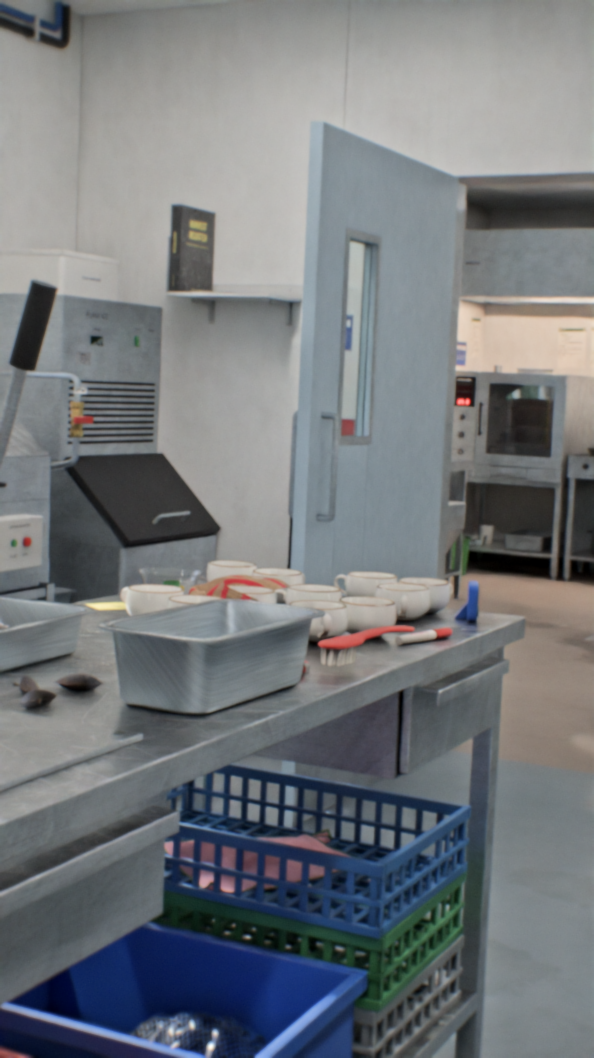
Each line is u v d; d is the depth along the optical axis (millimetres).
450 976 2638
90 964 2494
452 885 2609
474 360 11214
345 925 2340
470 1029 2733
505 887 3905
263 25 5398
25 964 1416
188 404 5649
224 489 5602
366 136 5244
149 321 5578
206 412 5615
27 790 1429
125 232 5725
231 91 5475
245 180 5474
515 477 10460
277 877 2546
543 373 10472
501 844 4275
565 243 10008
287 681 1947
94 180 5773
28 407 5180
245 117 5456
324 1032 2186
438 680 2368
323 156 4135
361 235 4397
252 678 1859
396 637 2329
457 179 5073
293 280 5412
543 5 4926
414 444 4923
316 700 1909
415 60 5142
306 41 5325
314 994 2311
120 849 1488
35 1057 2041
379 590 2574
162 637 1748
